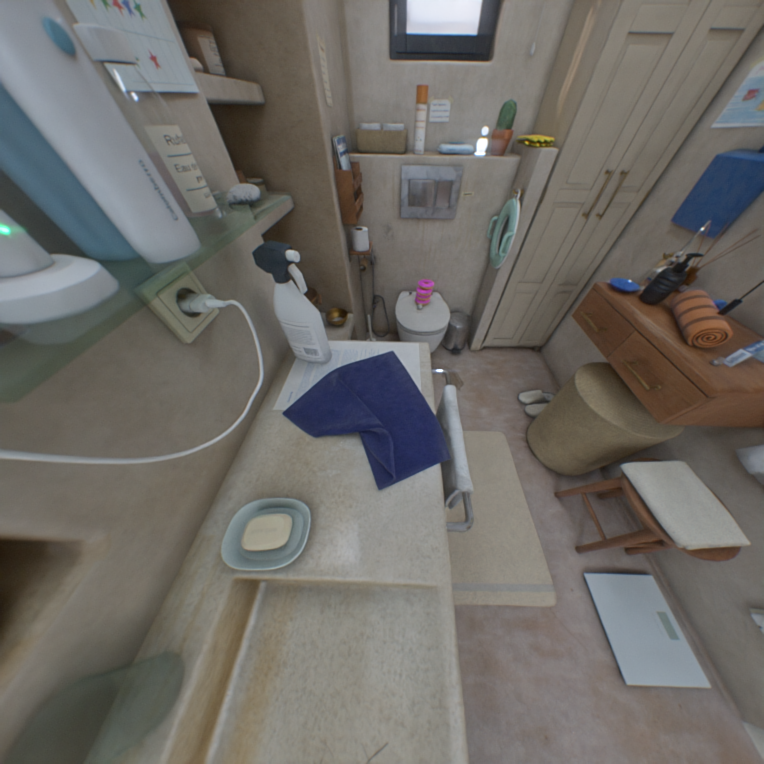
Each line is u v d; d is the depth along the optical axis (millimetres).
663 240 1020
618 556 1031
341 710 277
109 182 161
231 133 862
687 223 916
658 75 824
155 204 183
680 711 764
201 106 336
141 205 177
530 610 915
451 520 1105
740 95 796
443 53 1101
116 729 239
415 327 1373
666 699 779
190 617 292
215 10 669
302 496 385
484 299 1605
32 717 193
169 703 250
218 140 368
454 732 240
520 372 1756
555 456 1182
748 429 757
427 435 458
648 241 1082
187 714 251
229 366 406
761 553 723
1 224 128
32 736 194
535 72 1072
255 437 453
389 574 322
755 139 760
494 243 1368
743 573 759
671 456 967
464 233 1426
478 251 1505
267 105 807
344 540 347
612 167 1015
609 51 789
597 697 780
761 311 737
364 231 1202
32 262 139
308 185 975
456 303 1807
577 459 1097
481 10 1009
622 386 931
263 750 275
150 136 214
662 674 798
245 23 684
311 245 1160
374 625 315
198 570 322
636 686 796
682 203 925
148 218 182
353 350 620
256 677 310
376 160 1179
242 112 821
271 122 838
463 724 245
